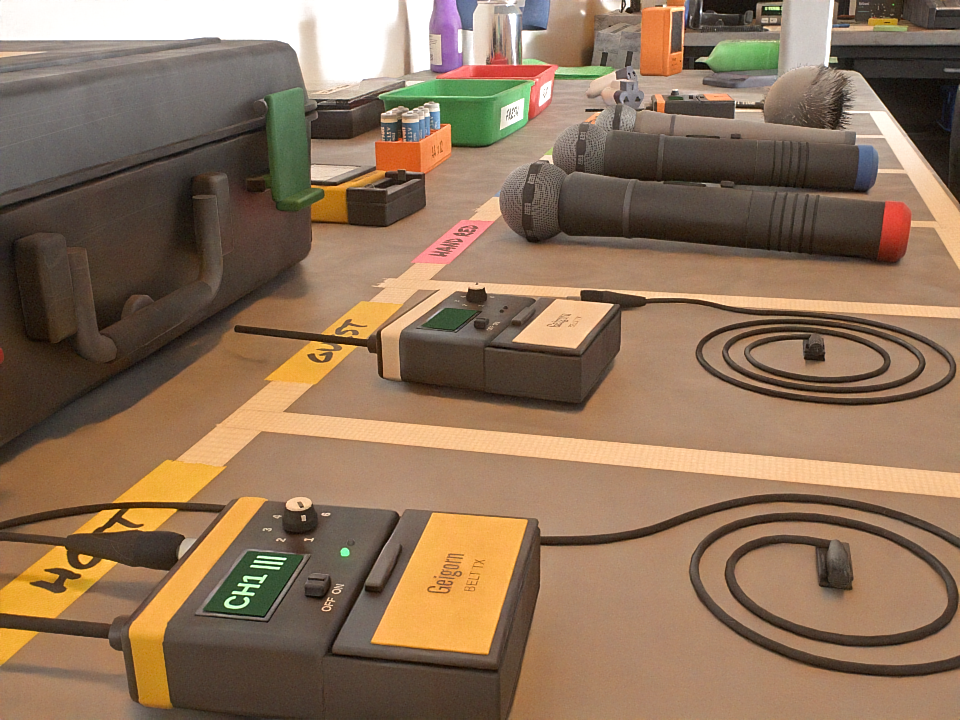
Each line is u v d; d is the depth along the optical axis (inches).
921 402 16.70
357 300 22.49
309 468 14.87
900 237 23.80
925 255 25.09
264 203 22.13
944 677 10.27
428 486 14.29
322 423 16.31
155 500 13.97
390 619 9.49
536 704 10.00
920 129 127.11
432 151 37.09
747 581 11.93
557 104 54.68
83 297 15.45
